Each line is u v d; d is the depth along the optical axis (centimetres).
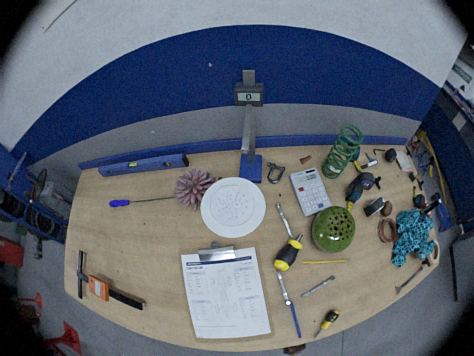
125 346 64.0
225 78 40.4
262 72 39.3
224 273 41.7
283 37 30.2
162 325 31.5
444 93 94.0
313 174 54.5
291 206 51.4
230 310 35.5
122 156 60.4
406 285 28.5
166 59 32.9
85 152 55.8
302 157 60.5
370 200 49.6
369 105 45.9
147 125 50.8
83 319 67.2
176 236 48.0
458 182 94.0
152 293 37.6
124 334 73.3
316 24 25.7
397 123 51.2
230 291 38.8
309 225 47.8
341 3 18.4
